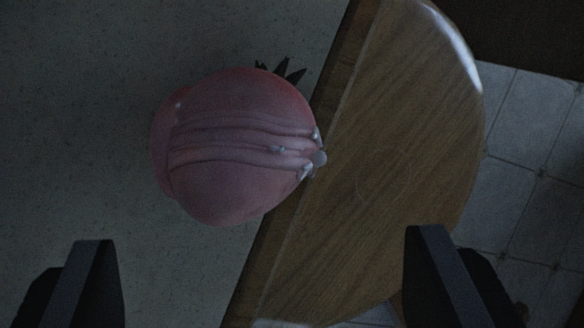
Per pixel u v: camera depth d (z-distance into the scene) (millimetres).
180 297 249
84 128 211
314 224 638
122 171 222
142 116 219
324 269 660
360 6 241
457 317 108
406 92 631
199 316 256
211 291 255
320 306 672
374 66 605
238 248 253
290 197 256
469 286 116
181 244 242
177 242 241
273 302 644
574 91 1675
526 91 1596
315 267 654
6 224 210
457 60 642
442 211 703
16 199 209
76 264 124
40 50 197
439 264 122
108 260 131
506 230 1736
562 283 1936
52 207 215
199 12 215
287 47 234
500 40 909
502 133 1607
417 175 673
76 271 122
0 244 212
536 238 1806
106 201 223
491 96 1550
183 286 248
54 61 200
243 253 255
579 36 977
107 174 220
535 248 1819
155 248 238
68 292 116
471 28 879
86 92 208
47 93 202
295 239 633
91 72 206
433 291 117
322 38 239
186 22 214
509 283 1820
